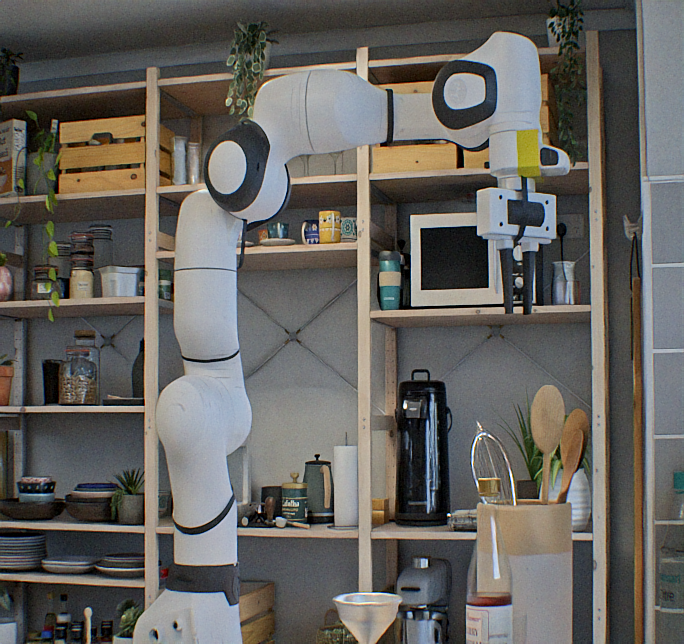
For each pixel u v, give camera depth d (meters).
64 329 5.237
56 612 5.194
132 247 5.169
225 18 4.765
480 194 1.927
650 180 1.916
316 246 4.423
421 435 4.532
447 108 1.938
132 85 4.640
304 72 2.041
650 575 1.890
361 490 4.341
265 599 4.774
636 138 4.645
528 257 1.951
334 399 4.912
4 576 4.698
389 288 4.361
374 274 4.891
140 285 4.903
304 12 4.707
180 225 2.083
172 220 5.126
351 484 4.459
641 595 2.143
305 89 2.013
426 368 4.821
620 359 4.627
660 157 1.922
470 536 4.236
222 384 2.088
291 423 4.955
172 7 4.623
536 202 1.941
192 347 2.090
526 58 1.923
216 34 4.963
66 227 5.255
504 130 1.920
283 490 4.561
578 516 4.171
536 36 4.761
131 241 5.171
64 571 4.712
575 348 4.673
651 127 1.927
